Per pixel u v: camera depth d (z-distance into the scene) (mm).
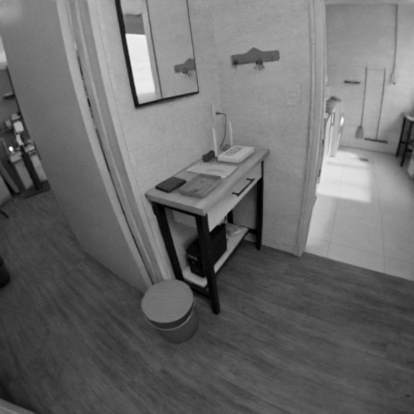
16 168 3226
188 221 947
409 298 1040
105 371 946
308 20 793
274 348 1000
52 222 2366
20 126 3328
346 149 3347
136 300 1365
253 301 1276
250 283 1399
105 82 649
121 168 833
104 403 795
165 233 1049
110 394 838
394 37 2142
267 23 898
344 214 1881
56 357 994
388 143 2973
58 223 2330
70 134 865
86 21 540
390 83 2521
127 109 769
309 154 1138
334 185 2360
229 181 940
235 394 825
